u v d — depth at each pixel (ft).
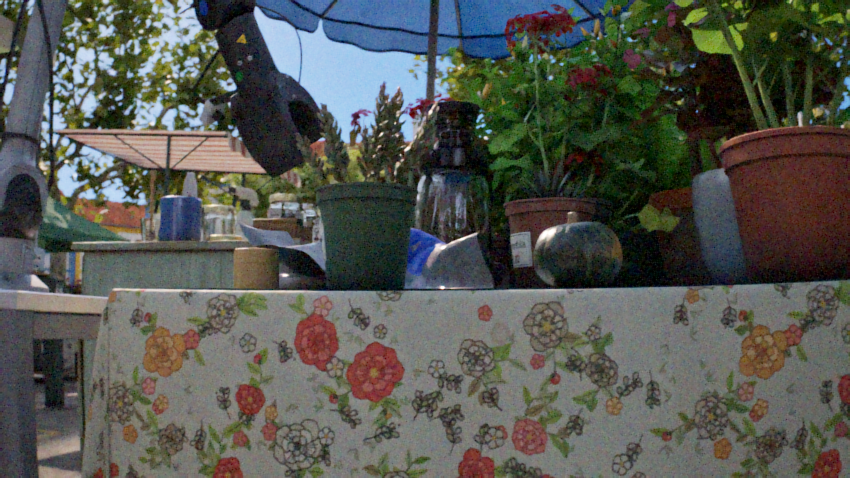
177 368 1.829
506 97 4.343
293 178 23.952
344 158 2.134
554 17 3.222
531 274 2.263
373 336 1.772
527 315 1.739
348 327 1.785
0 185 2.313
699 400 1.644
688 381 1.656
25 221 2.356
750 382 1.640
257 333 1.812
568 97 3.197
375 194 1.974
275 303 1.824
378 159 2.009
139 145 20.833
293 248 2.281
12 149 2.452
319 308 1.807
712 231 2.573
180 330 1.840
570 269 1.881
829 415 1.610
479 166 3.085
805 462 1.602
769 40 2.124
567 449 1.643
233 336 1.819
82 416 4.369
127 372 1.845
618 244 1.936
